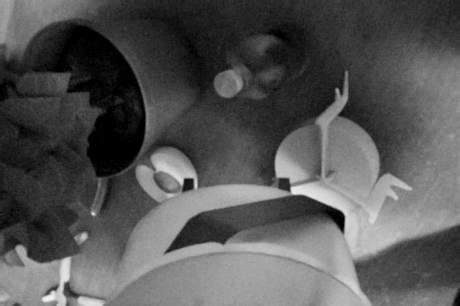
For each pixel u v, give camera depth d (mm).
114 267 568
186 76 409
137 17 449
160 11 437
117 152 419
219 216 140
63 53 412
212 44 427
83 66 388
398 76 372
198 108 453
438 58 357
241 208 150
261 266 123
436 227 397
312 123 364
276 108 421
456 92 359
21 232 255
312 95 404
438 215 393
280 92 415
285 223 161
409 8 354
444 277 408
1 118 263
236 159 454
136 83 374
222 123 448
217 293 115
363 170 354
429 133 376
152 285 125
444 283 410
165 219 168
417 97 371
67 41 404
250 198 170
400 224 409
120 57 373
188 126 464
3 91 317
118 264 563
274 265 124
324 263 133
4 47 306
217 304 113
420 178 390
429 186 389
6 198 246
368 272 435
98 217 552
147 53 368
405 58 366
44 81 265
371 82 382
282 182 208
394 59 369
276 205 159
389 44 367
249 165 450
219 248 128
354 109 394
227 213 143
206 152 465
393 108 381
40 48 388
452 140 371
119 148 424
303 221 166
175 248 134
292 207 161
